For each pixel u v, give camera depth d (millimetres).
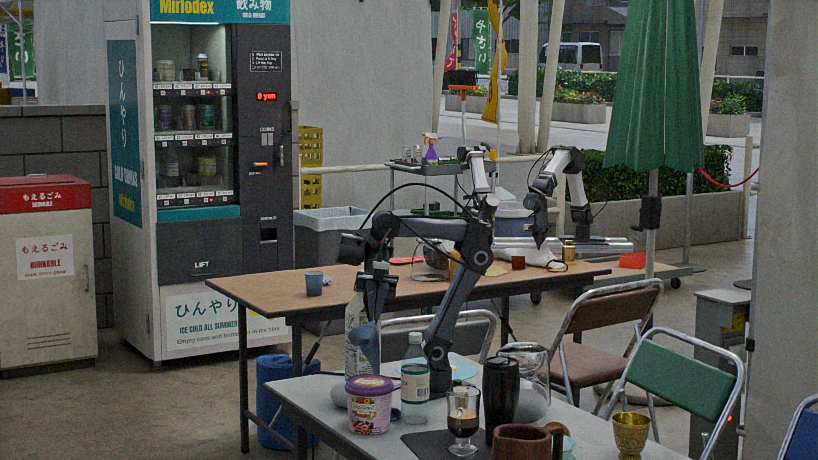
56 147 5766
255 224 5339
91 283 5225
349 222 5870
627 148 4704
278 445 4213
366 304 2598
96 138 5867
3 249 4991
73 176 5411
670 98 4624
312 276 3777
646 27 4639
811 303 3186
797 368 3256
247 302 3713
